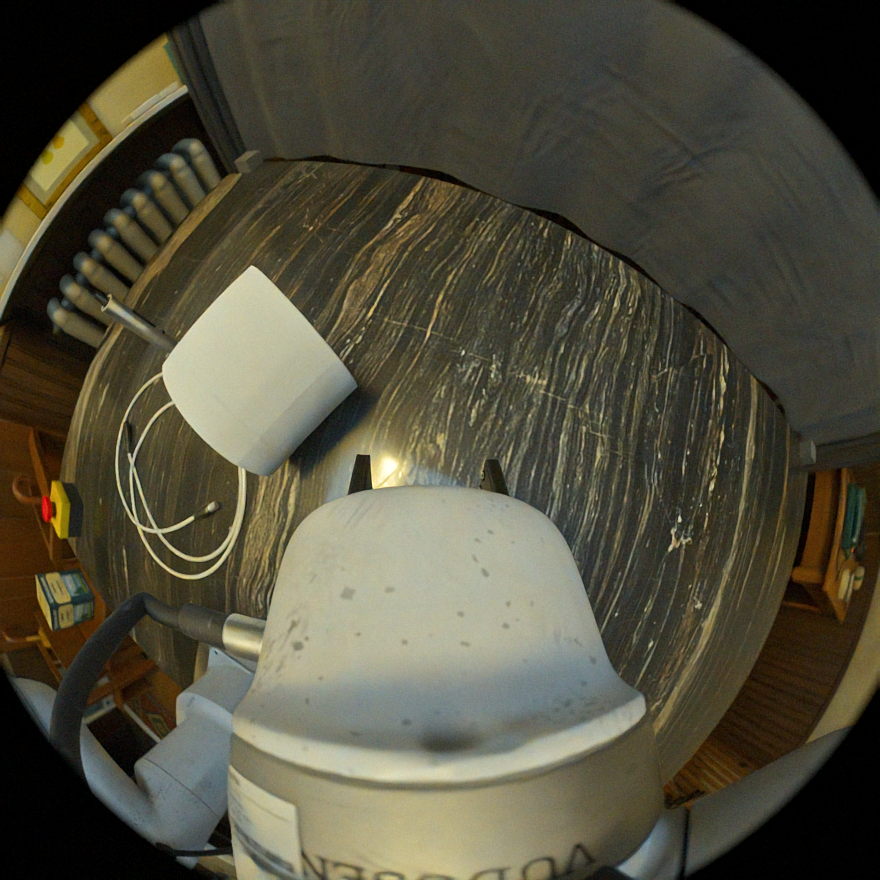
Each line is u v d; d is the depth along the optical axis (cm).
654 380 30.0
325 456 26.5
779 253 14.2
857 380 12.4
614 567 26.6
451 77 16.2
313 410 19.3
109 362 25.9
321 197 31.4
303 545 5.6
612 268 32.1
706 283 26.5
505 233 31.6
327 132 27.9
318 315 28.5
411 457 27.0
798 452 31.7
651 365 30.2
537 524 6.3
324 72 15.1
